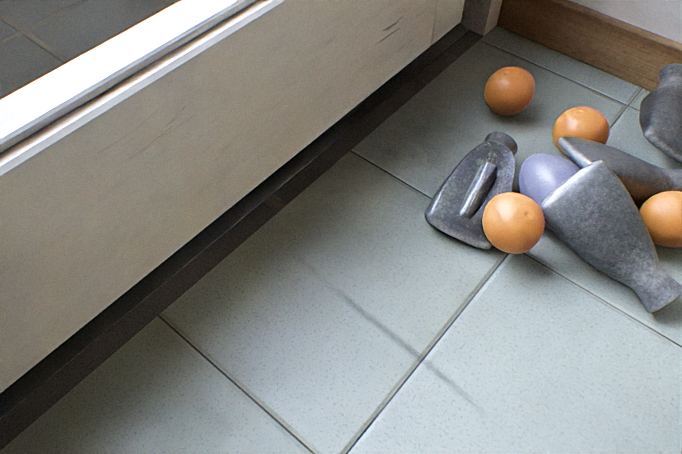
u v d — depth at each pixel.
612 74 0.664
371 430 0.418
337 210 0.544
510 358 0.452
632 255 0.459
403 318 0.474
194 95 0.393
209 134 0.426
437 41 0.700
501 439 0.414
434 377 0.443
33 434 0.417
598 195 0.460
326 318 0.474
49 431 0.419
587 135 0.542
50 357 0.450
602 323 0.471
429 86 0.654
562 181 0.490
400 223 0.534
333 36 0.484
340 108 0.555
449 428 0.419
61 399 0.433
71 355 0.454
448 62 0.681
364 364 0.449
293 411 0.427
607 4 0.630
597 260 0.469
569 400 0.432
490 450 0.410
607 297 0.486
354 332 0.466
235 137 0.452
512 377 0.443
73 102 0.334
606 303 0.482
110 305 0.478
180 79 0.376
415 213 0.542
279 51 0.439
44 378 0.442
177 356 0.454
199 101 0.400
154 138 0.385
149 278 0.495
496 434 0.416
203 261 0.509
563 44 0.680
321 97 0.518
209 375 0.444
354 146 0.596
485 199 0.516
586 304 0.482
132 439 0.415
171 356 0.454
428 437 0.415
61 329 0.411
